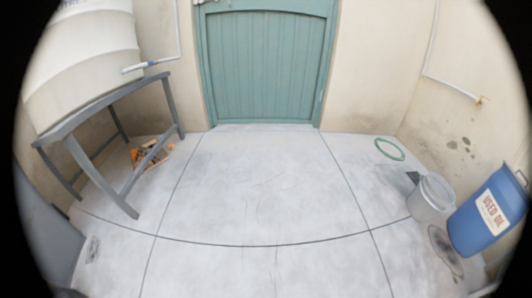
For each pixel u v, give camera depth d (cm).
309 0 65.8
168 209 64.4
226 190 78.4
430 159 93.1
